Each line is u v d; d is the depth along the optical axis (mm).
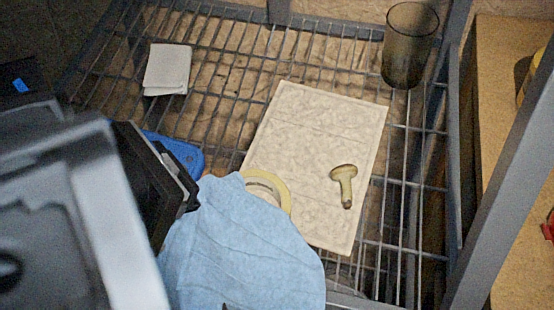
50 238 188
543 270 633
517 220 482
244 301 646
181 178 499
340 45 946
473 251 523
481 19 924
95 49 946
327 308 653
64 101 370
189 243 625
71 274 192
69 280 192
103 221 163
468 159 1048
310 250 669
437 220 1182
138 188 481
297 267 635
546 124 409
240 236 615
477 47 880
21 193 167
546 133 415
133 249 163
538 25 913
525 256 644
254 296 638
